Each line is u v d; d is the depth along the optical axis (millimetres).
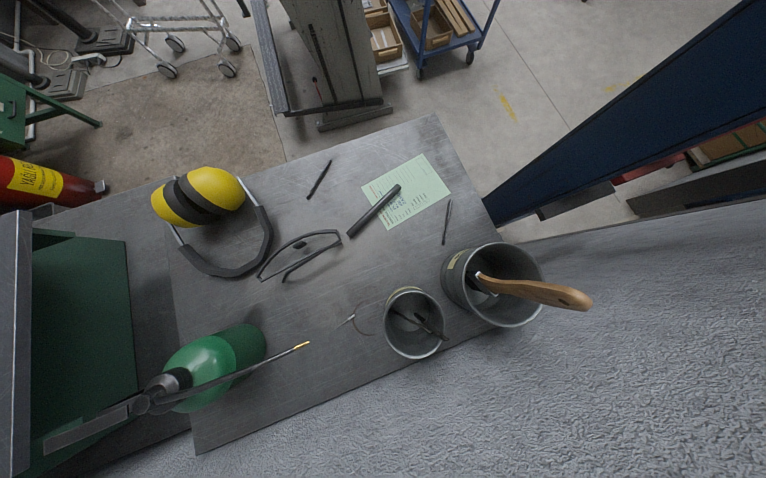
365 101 1336
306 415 282
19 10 1747
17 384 215
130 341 397
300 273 332
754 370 132
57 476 357
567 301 130
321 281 329
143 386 387
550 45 1638
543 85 1553
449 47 1377
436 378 252
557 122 1480
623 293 277
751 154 1171
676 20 1681
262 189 365
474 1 1754
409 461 161
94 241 401
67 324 333
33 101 1547
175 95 1571
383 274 330
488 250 279
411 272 330
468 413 184
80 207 468
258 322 316
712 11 1698
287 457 217
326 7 845
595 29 1669
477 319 313
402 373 294
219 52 1441
